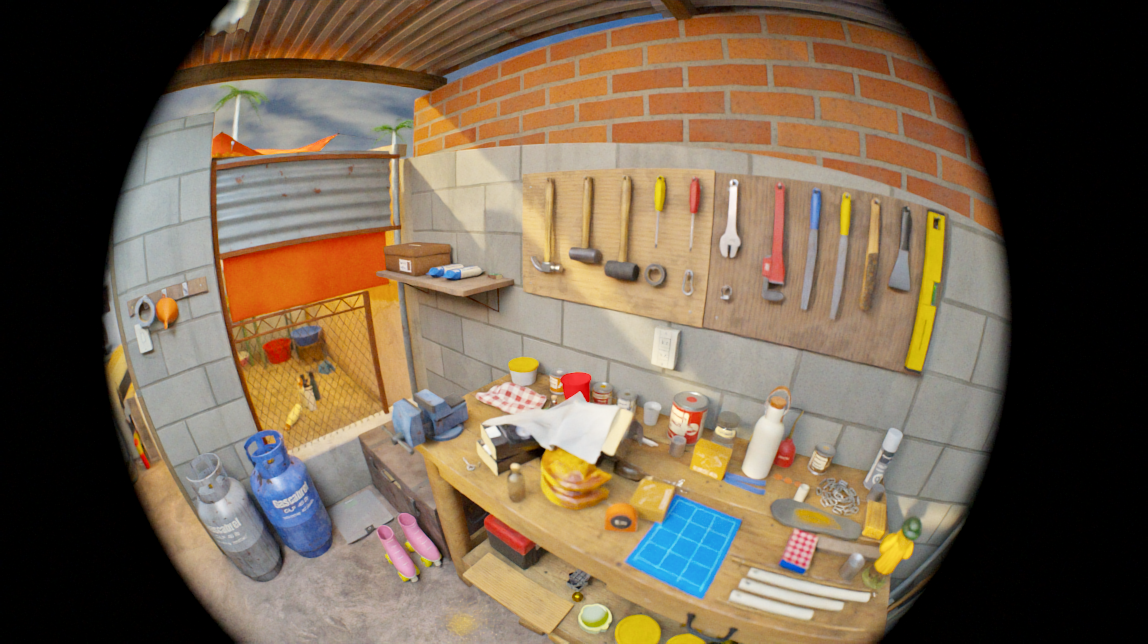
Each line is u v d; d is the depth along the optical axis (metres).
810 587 0.418
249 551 0.871
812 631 0.332
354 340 2.733
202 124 0.730
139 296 0.648
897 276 0.565
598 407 0.801
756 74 0.689
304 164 1.270
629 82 0.912
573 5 0.892
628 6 0.868
